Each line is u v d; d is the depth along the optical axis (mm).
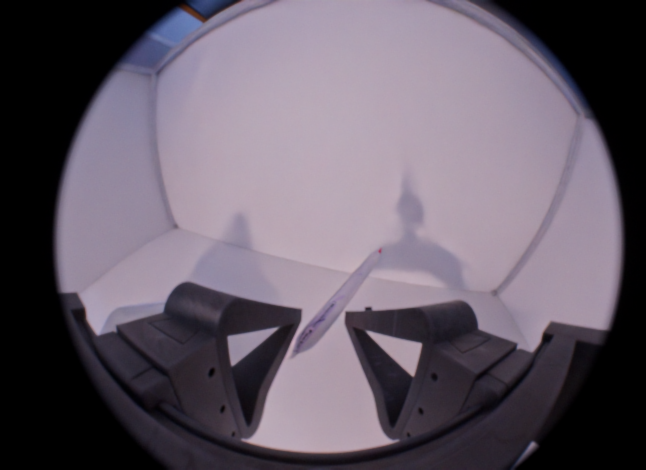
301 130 219
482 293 347
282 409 112
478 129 152
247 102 187
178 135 219
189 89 145
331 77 158
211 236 411
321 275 361
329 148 232
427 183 234
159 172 284
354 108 187
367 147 222
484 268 304
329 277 359
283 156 249
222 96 174
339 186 268
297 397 132
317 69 150
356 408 126
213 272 294
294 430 89
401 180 242
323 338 223
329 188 273
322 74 155
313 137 224
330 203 290
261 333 207
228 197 317
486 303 307
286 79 162
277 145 238
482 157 177
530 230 208
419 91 148
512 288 276
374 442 80
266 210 321
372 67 138
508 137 133
